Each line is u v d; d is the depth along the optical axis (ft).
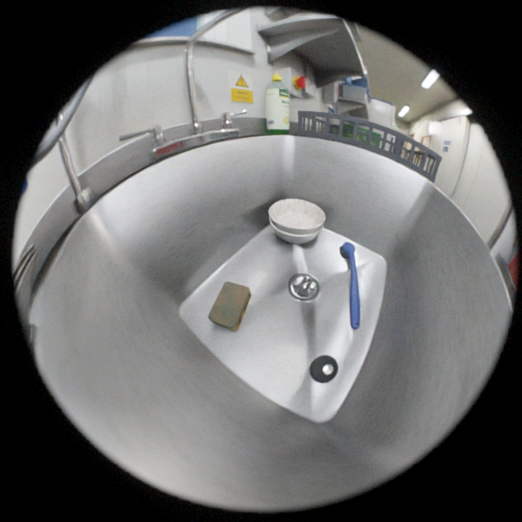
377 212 1.019
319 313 0.940
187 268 0.938
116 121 0.253
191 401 0.199
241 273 1.193
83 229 0.223
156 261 0.705
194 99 0.448
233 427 0.184
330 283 1.092
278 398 0.587
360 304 0.947
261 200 1.292
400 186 0.728
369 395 0.376
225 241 1.156
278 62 0.611
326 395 0.565
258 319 0.938
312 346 0.794
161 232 0.666
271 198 1.406
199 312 0.970
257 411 0.351
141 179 0.439
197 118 0.569
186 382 0.266
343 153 0.886
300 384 0.638
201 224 0.885
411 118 3.860
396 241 1.011
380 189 0.875
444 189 2.214
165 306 0.787
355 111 2.663
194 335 0.837
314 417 0.473
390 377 0.346
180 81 0.353
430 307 0.344
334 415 0.451
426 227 0.567
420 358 0.249
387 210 0.937
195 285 1.072
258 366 0.730
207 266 1.104
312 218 1.404
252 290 1.087
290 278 1.137
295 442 0.193
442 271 0.330
